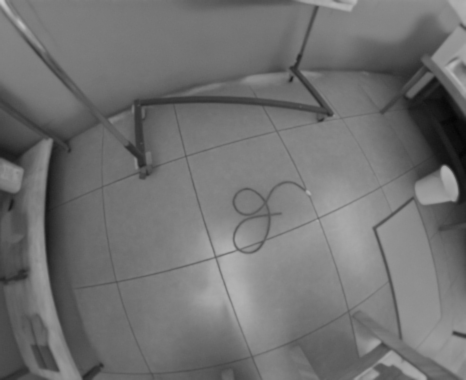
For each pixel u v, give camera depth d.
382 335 0.433
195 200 0.853
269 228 0.788
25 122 0.553
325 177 0.889
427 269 0.670
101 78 0.741
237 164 0.912
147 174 0.852
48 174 0.917
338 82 1.169
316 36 0.862
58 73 0.249
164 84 0.991
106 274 0.728
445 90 0.988
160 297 0.704
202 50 0.840
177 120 1.014
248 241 0.791
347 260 0.746
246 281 0.733
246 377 0.565
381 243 0.755
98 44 0.551
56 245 0.760
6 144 0.654
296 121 1.008
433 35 0.636
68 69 0.574
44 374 0.304
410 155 0.953
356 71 1.261
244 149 0.940
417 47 0.861
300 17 0.711
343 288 0.701
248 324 0.665
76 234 0.788
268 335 0.644
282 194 0.860
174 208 0.841
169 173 0.900
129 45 0.641
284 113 1.027
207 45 0.815
